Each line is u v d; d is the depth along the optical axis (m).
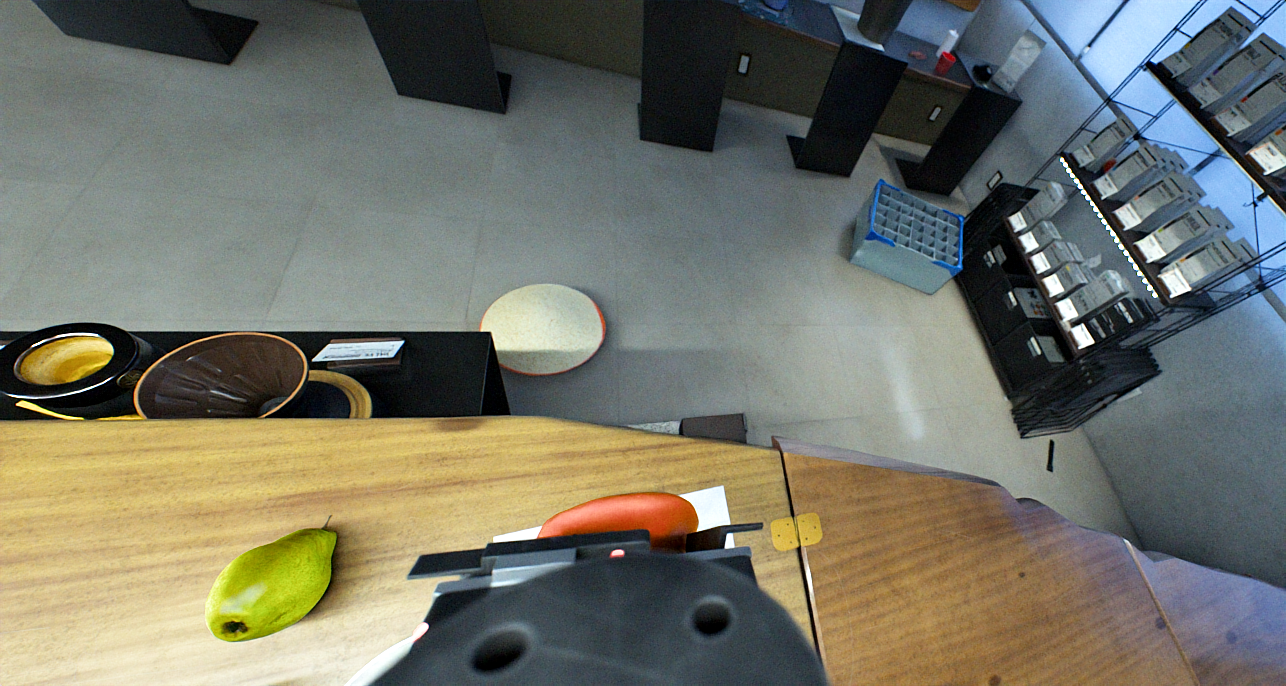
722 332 1.758
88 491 0.354
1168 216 1.691
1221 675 0.683
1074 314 1.893
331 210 1.430
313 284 1.306
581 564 0.073
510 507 0.452
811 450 0.625
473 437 0.471
